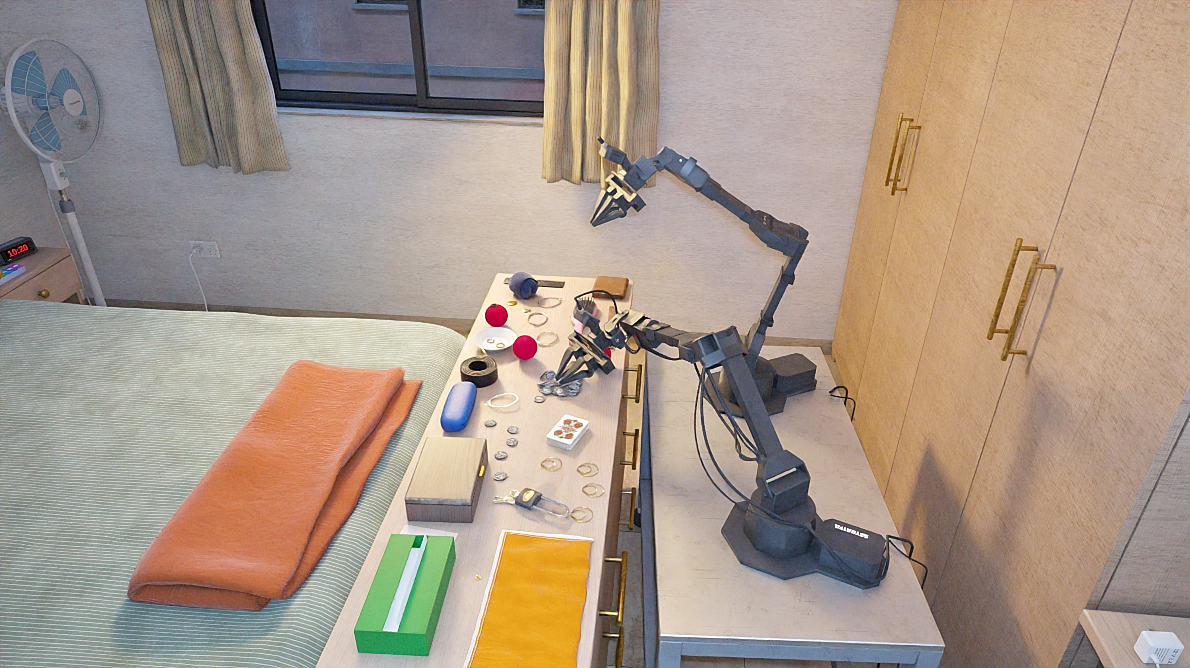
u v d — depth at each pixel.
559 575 1.312
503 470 1.550
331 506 1.680
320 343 2.305
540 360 1.903
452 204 3.207
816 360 2.104
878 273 2.673
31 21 2.990
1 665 1.366
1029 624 1.518
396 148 3.109
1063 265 1.465
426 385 2.125
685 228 3.169
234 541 1.574
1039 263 1.557
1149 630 1.270
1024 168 1.645
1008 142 1.728
